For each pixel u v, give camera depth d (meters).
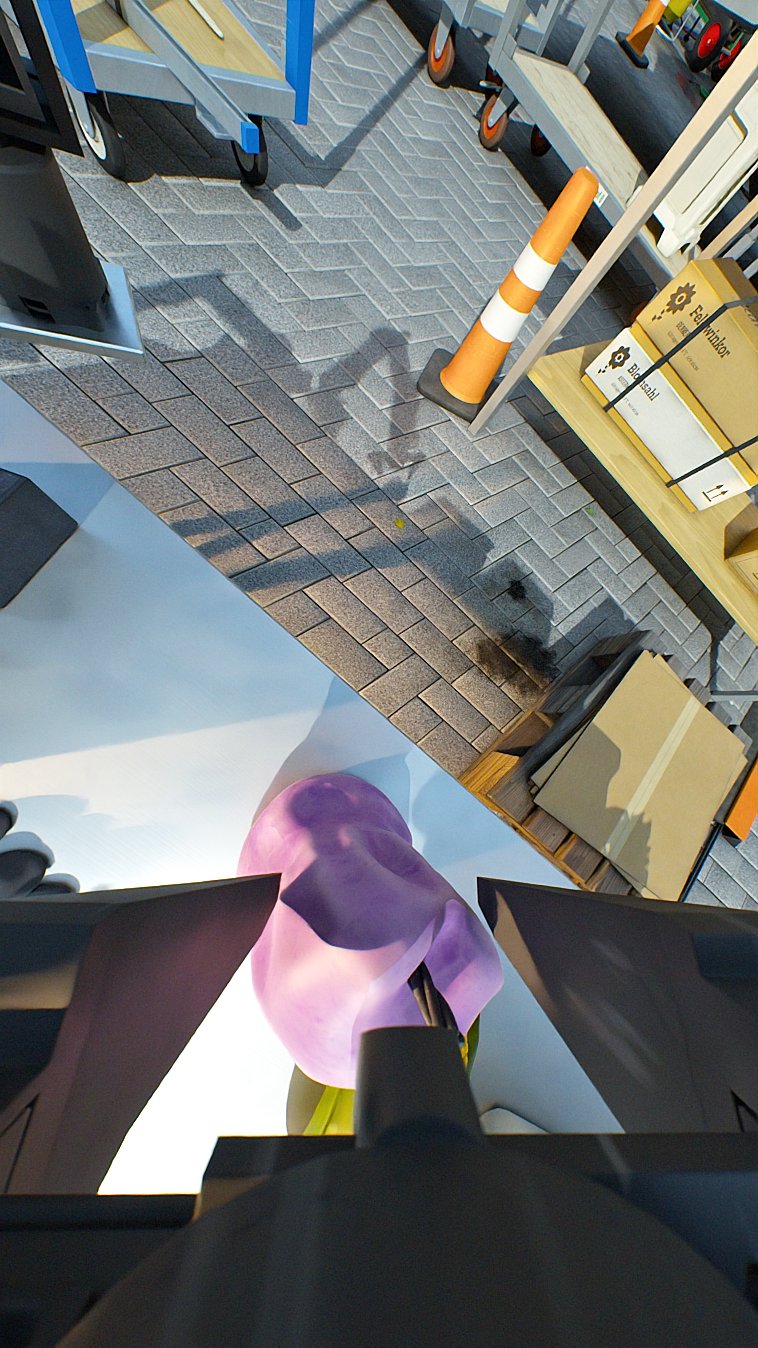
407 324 1.018
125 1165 0.135
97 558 0.172
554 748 0.722
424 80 1.317
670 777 0.801
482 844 0.217
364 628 0.774
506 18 1.114
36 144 0.135
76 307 0.174
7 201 0.136
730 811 1.039
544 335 0.749
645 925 0.053
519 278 0.743
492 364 0.915
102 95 0.671
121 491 0.182
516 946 0.083
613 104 2.005
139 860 0.155
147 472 0.676
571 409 0.860
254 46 0.731
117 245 0.743
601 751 0.739
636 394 0.848
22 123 0.124
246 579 0.702
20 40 0.756
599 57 2.078
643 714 0.811
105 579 0.171
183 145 0.856
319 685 0.199
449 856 0.207
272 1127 0.153
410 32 1.349
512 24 1.120
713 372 0.742
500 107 1.276
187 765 0.168
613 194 1.255
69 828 0.148
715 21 2.610
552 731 0.735
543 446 1.137
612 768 0.741
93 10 0.603
